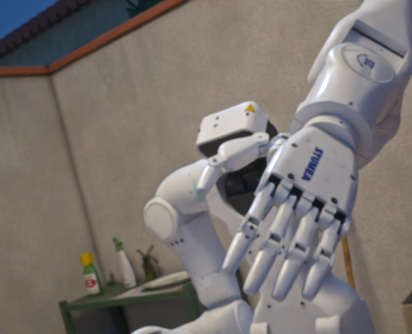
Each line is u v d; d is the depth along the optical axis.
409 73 0.623
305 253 0.440
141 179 2.778
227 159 0.511
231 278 1.237
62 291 2.818
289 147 0.500
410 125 2.006
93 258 3.010
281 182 0.472
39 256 2.763
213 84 2.462
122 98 2.778
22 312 2.626
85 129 2.956
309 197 0.471
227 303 1.253
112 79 2.799
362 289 2.195
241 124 1.011
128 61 2.723
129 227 2.870
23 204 2.760
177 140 2.617
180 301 2.742
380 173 2.093
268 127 1.061
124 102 2.774
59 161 2.982
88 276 2.749
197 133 2.547
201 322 1.122
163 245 2.755
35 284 2.712
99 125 2.893
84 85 2.917
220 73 2.434
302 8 2.180
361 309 1.090
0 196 2.674
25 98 2.904
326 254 0.450
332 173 0.494
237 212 1.104
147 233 2.804
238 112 1.036
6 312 2.564
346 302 1.061
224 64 2.417
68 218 2.946
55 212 2.892
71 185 3.007
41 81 3.005
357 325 1.066
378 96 0.553
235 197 1.092
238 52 2.369
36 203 2.818
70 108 3.001
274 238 0.445
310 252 1.082
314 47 2.174
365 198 2.140
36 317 2.675
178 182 1.165
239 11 2.340
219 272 1.225
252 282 0.417
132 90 2.733
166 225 1.198
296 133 0.524
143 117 2.717
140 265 2.862
